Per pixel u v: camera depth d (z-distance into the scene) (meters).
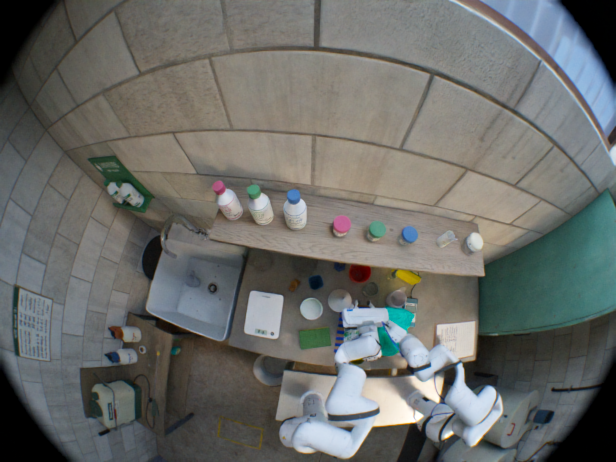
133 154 0.562
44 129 0.334
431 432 0.405
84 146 0.515
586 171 0.181
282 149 0.491
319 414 0.563
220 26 0.215
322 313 0.934
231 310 0.963
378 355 0.629
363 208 0.630
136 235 1.264
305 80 0.313
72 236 0.671
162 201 0.911
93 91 0.282
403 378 0.814
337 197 0.648
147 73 0.287
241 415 1.279
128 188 0.721
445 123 0.322
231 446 1.089
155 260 1.299
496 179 0.406
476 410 0.278
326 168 0.532
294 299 0.964
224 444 1.092
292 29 0.224
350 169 0.519
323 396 0.787
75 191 0.667
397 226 0.604
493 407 0.256
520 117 0.229
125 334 0.925
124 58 0.229
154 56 0.248
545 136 0.221
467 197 0.504
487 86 0.214
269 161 0.541
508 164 0.341
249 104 0.376
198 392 1.349
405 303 0.913
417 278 0.908
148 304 0.944
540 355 0.643
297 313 0.934
